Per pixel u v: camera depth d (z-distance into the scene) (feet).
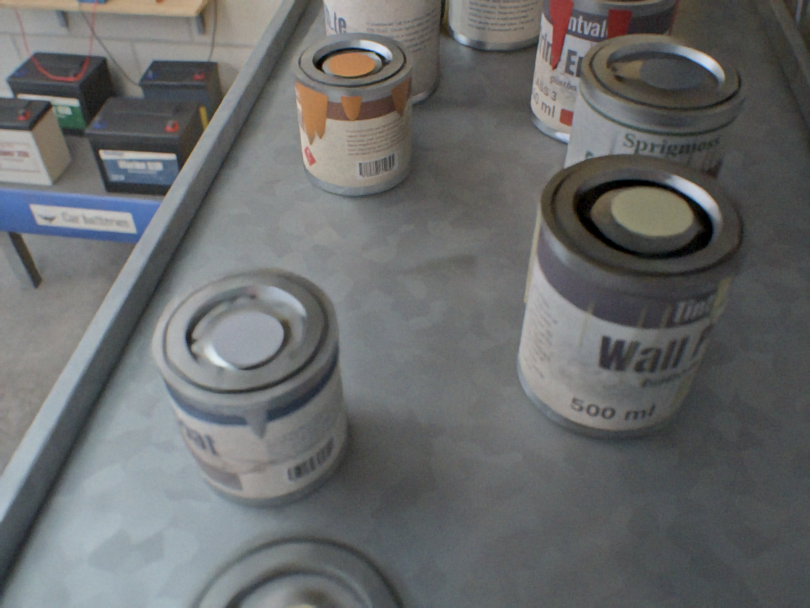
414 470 1.153
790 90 1.936
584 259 0.975
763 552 1.054
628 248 1.005
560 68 1.662
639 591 1.017
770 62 2.040
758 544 1.062
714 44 2.114
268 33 2.021
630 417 1.147
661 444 1.182
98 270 8.037
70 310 7.621
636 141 1.273
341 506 1.111
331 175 1.605
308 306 1.038
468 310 1.390
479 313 1.385
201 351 1.000
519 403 1.241
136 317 1.365
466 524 1.089
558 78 1.680
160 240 1.434
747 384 1.264
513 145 1.765
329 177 1.611
